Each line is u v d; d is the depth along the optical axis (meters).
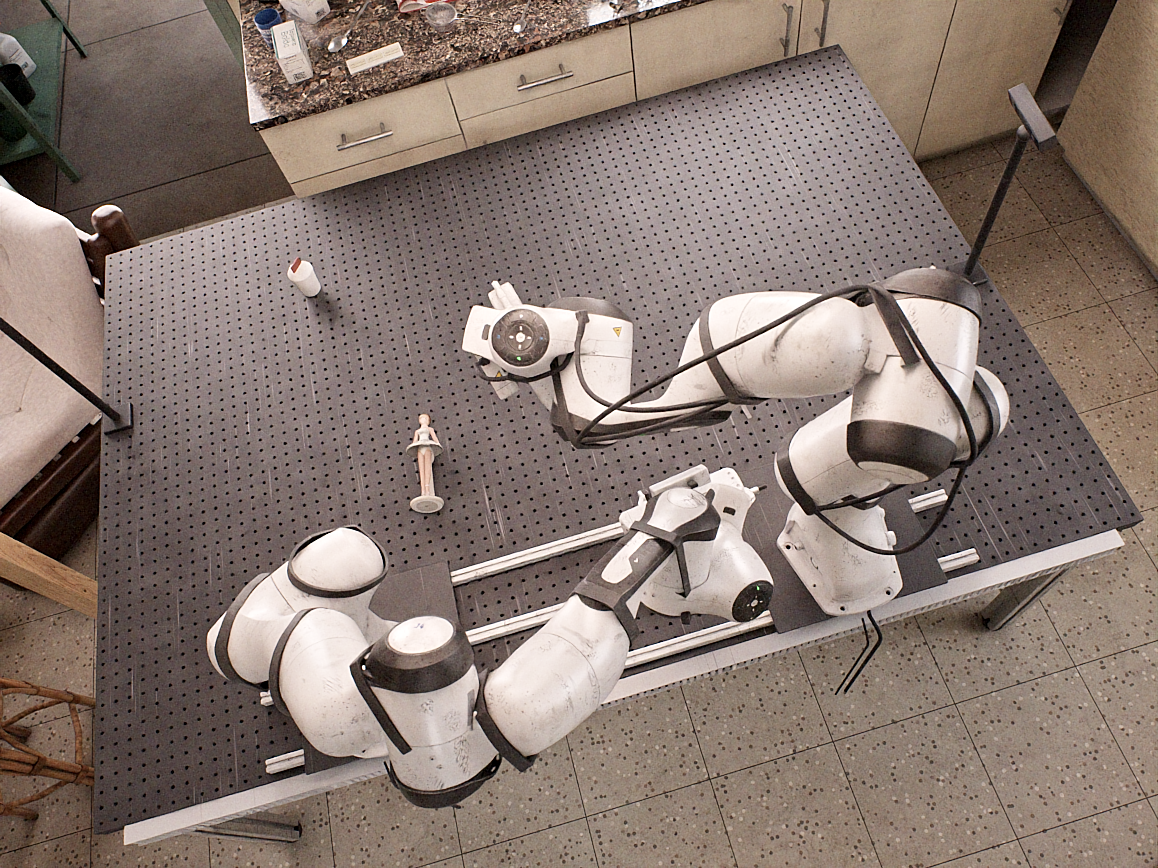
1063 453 1.508
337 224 1.986
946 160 2.761
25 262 2.147
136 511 1.688
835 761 1.967
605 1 1.975
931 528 0.963
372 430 1.709
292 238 1.983
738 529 1.264
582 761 2.035
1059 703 1.965
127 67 3.534
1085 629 2.034
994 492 1.491
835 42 2.192
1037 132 1.326
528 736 0.892
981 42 2.319
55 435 2.314
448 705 0.883
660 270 1.808
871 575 1.356
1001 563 1.433
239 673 1.099
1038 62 2.439
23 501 2.290
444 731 0.887
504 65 1.999
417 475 1.648
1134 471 2.200
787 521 1.473
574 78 2.081
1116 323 2.408
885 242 1.770
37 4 3.844
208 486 1.694
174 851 2.051
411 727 0.881
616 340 1.043
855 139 1.913
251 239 1.998
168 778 1.433
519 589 1.515
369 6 2.077
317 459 1.693
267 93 1.970
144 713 1.492
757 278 1.767
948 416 0.809
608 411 0.904
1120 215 2.437
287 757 1.406
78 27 3.716
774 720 2.025
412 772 0.905
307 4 2.026
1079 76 2.705
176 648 1.542
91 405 2.376
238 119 3.287
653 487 1.295
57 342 2.334
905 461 0.806
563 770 2.031
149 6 3.722
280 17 2.010
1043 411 1.550
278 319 1.874
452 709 0.886
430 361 1.770
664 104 2.039
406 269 1.896
